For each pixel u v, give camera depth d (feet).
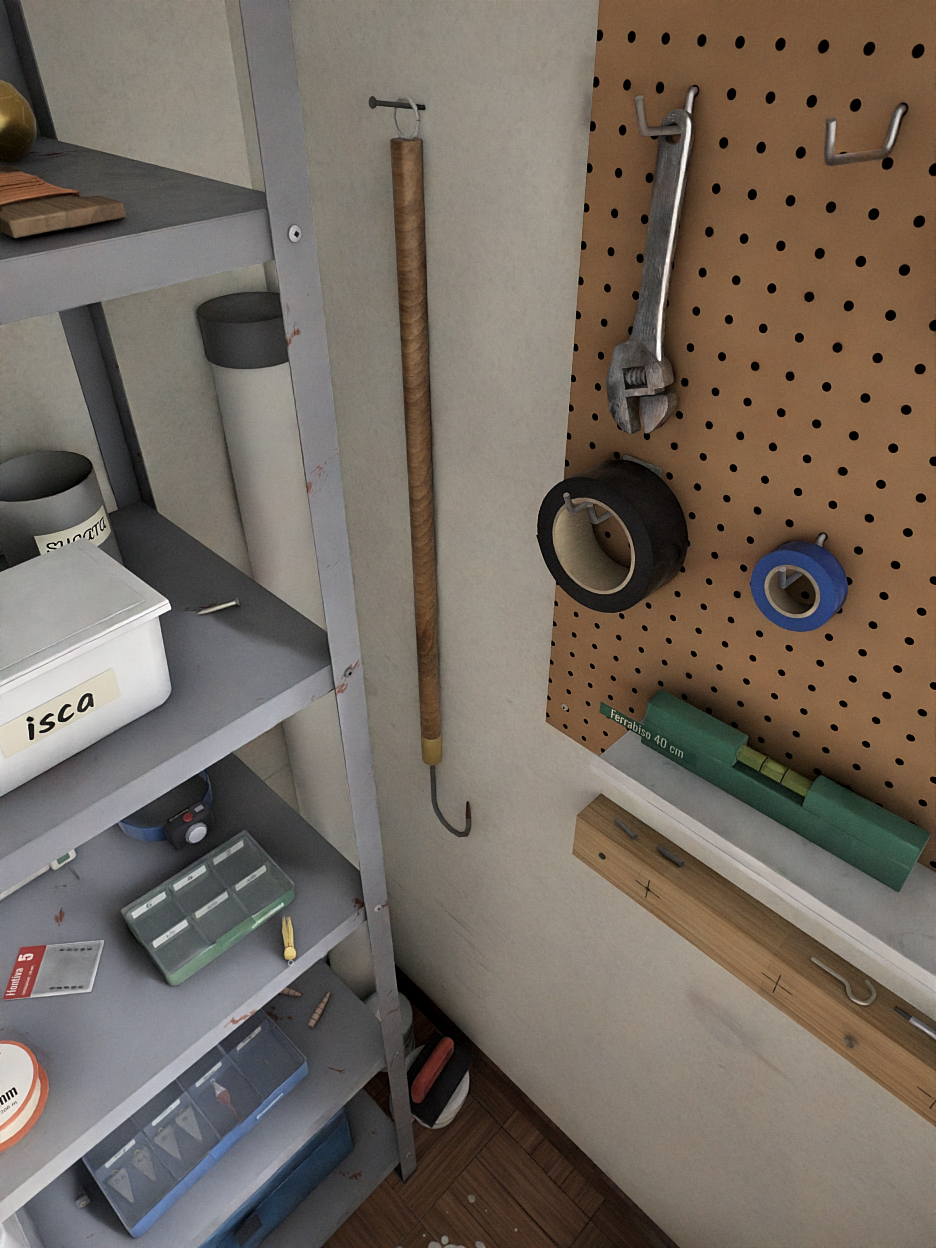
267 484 3.173
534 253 2.221
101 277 1.499
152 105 2.621
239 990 2.894
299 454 3.166
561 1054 4.403
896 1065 2.413
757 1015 3.024
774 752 2.307
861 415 1.726
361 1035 3.969
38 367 2.717
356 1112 4.820
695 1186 3.981
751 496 1.997
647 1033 3.654
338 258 2.803
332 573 2.232
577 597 2.298
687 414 2.022
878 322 1.623
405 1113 4.390
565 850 3.460
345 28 2.338
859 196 1.549
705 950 2.827
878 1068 2.473
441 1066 5.012
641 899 2.964
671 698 2.359
